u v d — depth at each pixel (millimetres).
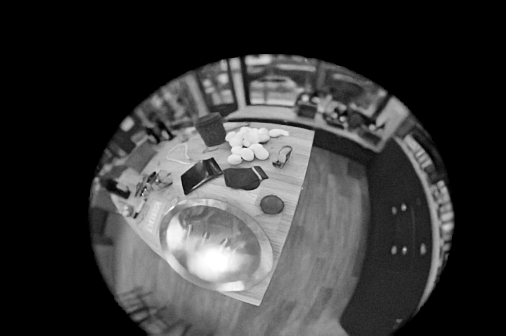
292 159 355
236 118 1259
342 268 993
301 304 877
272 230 280
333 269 996
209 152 378
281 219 289
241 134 367
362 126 920
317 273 990
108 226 1070
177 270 222
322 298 890
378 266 731
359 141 1048
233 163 327
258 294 228
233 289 217
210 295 895
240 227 278
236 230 276
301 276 985
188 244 261
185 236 268
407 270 384
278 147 377
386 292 468
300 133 418
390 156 788
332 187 1299
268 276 244
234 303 878
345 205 1223
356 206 1221
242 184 304
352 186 1316
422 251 306
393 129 754
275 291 936
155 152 413
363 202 1241
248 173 312
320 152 1513
